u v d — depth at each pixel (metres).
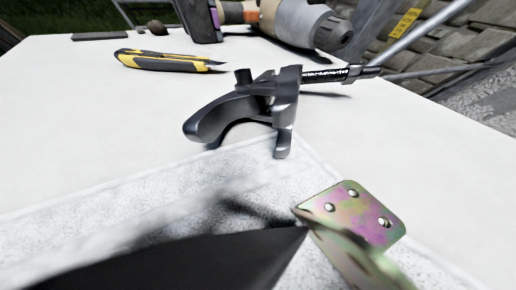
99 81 0.163
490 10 0.676
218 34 0.246
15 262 0.061
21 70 0.172
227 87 0.165
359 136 0.123
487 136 0.129
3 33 1.197
